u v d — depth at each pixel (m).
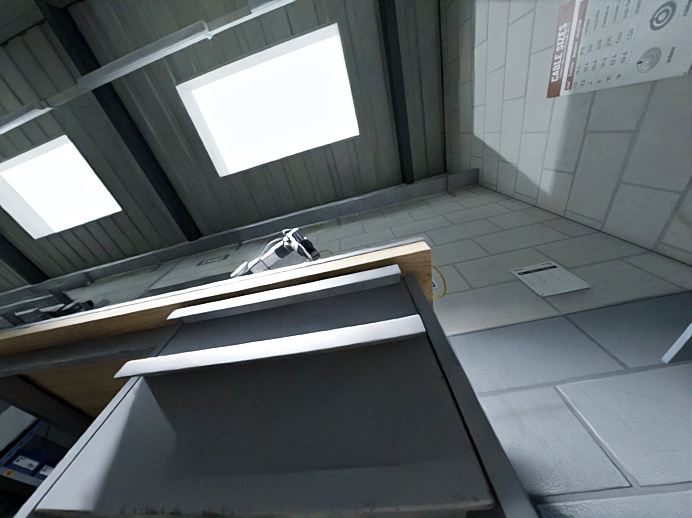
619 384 0.552
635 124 0.847
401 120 2.314
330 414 0.191
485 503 0.123
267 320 0.327
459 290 1.009
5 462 1.110
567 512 0.407
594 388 0.561
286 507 0.144
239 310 0.357
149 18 2.076
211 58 2.225
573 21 0.968
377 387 0.201
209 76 2.380
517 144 1.503
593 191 1.072
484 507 0.126
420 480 0.139
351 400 0.196
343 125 2.796
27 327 0.460
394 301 0.292
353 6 2.027
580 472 0.446
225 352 0.246
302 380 0.227
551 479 0.450
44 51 2.184
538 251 1.085
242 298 0.338
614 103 0.899
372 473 0.149
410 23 2.084
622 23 0.805
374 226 1.904
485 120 1.777
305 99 2.656
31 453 1.309
